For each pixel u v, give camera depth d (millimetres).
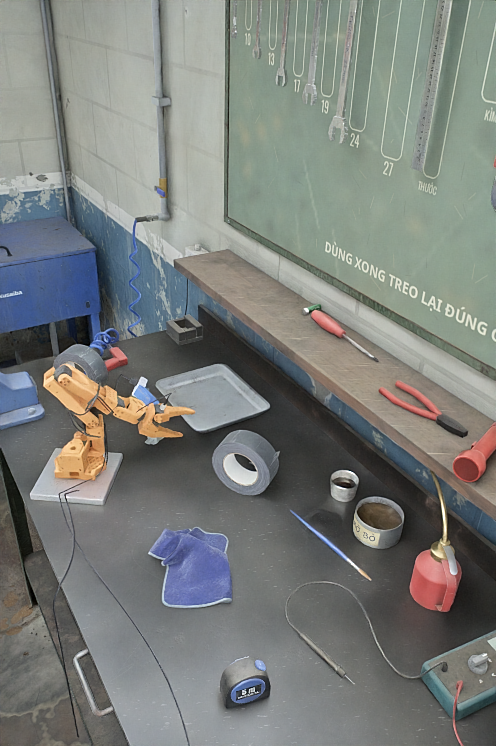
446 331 1131
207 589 1128
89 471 1356
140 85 2010
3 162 2734
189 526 1270
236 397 1664
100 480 1356
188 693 974
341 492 1325
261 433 1537
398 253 1186
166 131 1933
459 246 1059
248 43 1430
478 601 1134
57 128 2765
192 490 1360
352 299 1361
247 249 1691
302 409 1610
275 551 1220
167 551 1186
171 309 2257
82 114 2549
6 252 2515
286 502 1336
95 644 1042
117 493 1346
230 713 950
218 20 1537
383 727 938
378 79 1121
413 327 1197
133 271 2497
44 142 2782
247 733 925
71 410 1293
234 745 910
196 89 1712
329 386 1214
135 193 2274
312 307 1439
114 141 2323
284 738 921
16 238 2650
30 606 2142
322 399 1560
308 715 950
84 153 2649
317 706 962
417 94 1055
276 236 1528
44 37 2598
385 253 1216
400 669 1017
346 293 1346
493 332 1043
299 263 1468
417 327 1188
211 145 1717
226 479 1352
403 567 1195
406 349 1254
